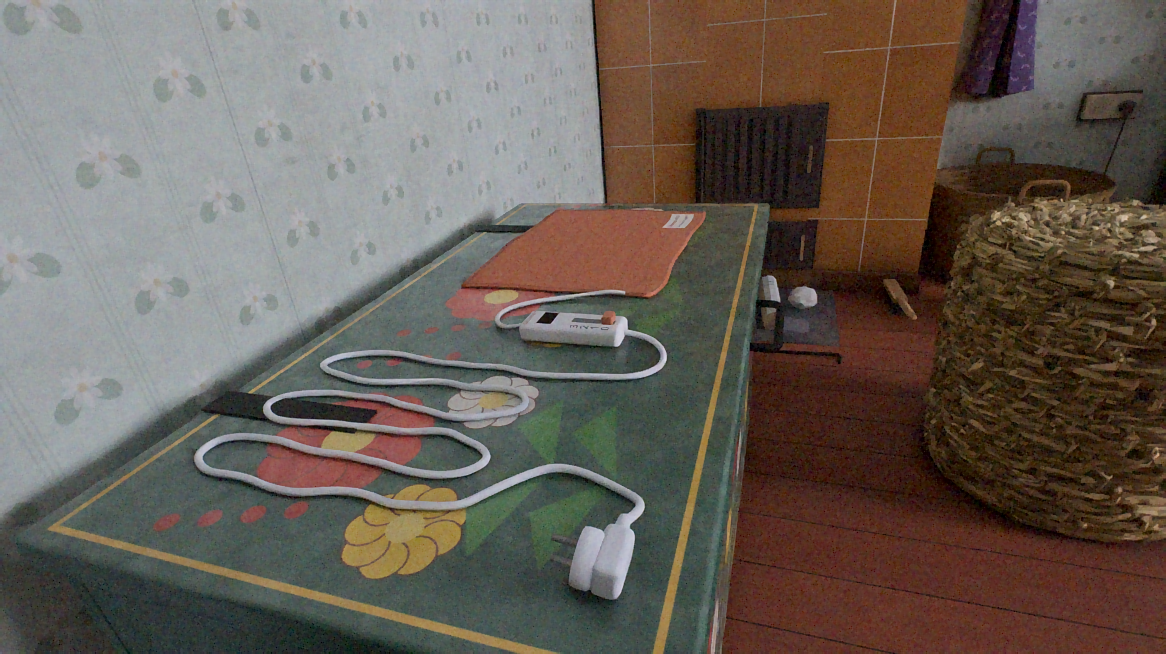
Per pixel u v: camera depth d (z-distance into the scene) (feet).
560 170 5.579
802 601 3.117
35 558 1.479
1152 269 2.702
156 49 1.975
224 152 2.239
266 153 2.420
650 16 5.978
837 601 3.100
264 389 2.055
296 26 2.521
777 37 5.717
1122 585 3.047
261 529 1.432
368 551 1.339
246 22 2.291
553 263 2.938
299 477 1.600
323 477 1.592
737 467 2.891
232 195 2.284
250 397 1.993
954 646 2.830
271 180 2.452
